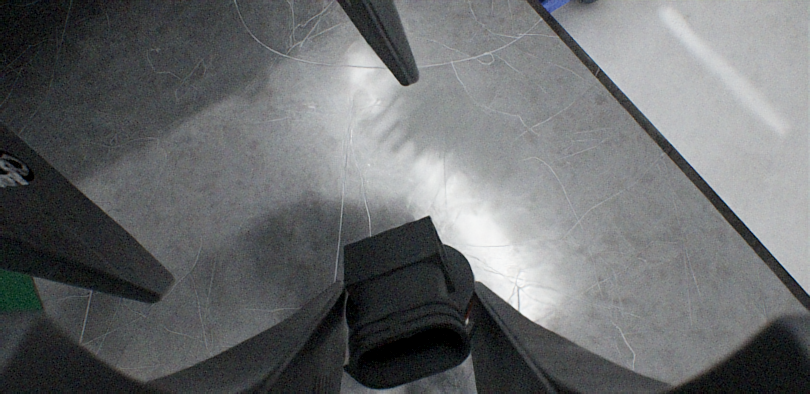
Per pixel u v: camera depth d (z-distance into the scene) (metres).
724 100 1.105
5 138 0.115
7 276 0.255
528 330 0.096
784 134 1.068
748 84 1.110
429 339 0.115
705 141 1.081
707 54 1.142
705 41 1.152
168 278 0.126
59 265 0.099
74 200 0.118
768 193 1.035
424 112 0.260
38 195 0.108
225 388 0.065
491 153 0.250
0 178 0.102
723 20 1.164
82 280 0.104
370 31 0.113
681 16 1.178
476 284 0.135
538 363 0.080
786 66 1.114
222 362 0.080
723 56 1.136
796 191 1.030
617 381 0.070
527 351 0.085
